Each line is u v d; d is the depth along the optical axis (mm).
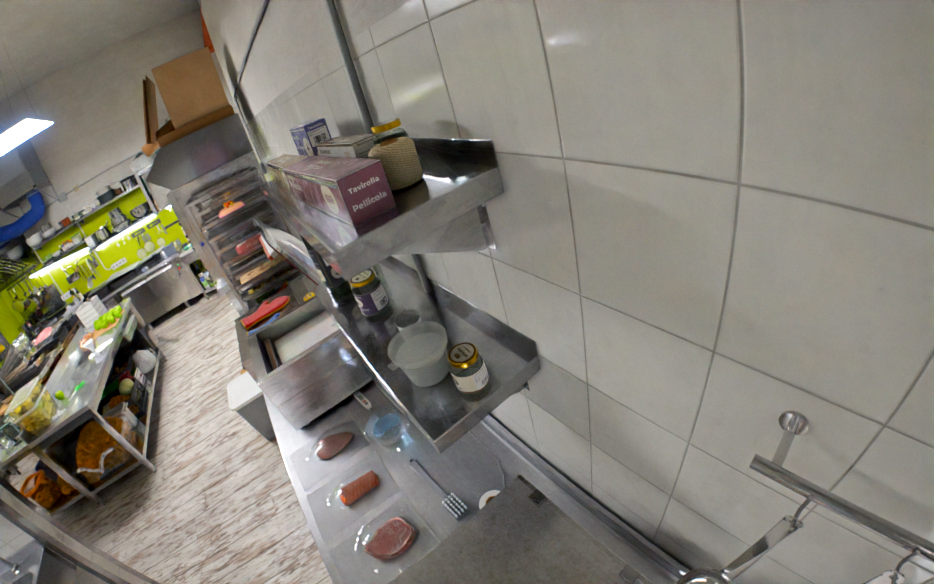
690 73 253
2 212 3021
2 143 1569
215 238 2155
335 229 465
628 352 487
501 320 759
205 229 2099
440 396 675
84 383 2064
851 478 257
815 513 309
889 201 169
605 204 400
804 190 222
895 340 193
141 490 2073
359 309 1004
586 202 421
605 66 312
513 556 567
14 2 1469
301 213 583
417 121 631
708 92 250
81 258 3986
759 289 290
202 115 2300
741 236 285
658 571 667
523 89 407
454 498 967
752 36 200
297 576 1500
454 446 1145
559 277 534
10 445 1518
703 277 337
